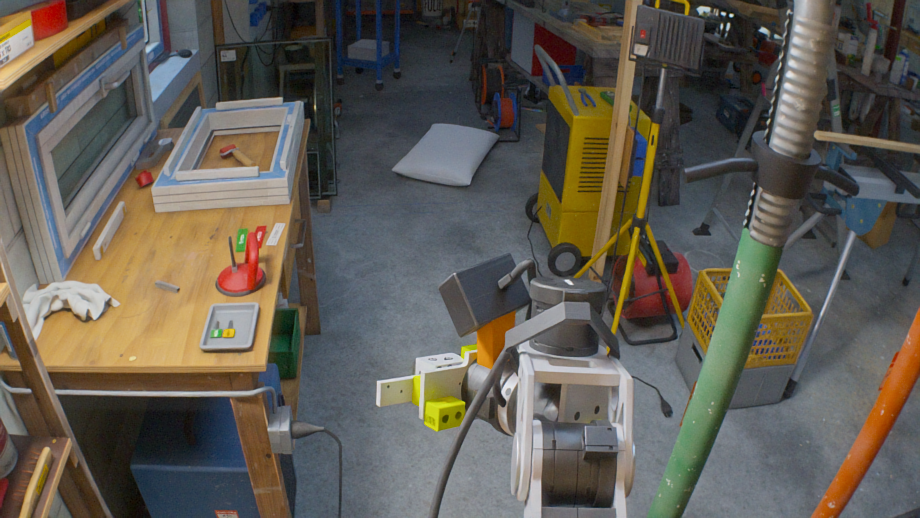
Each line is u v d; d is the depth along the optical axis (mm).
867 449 993
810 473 1997
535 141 4320
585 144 2697
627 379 416
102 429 1682
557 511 383
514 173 3891
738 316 755
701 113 5076
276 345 2306
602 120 2644
